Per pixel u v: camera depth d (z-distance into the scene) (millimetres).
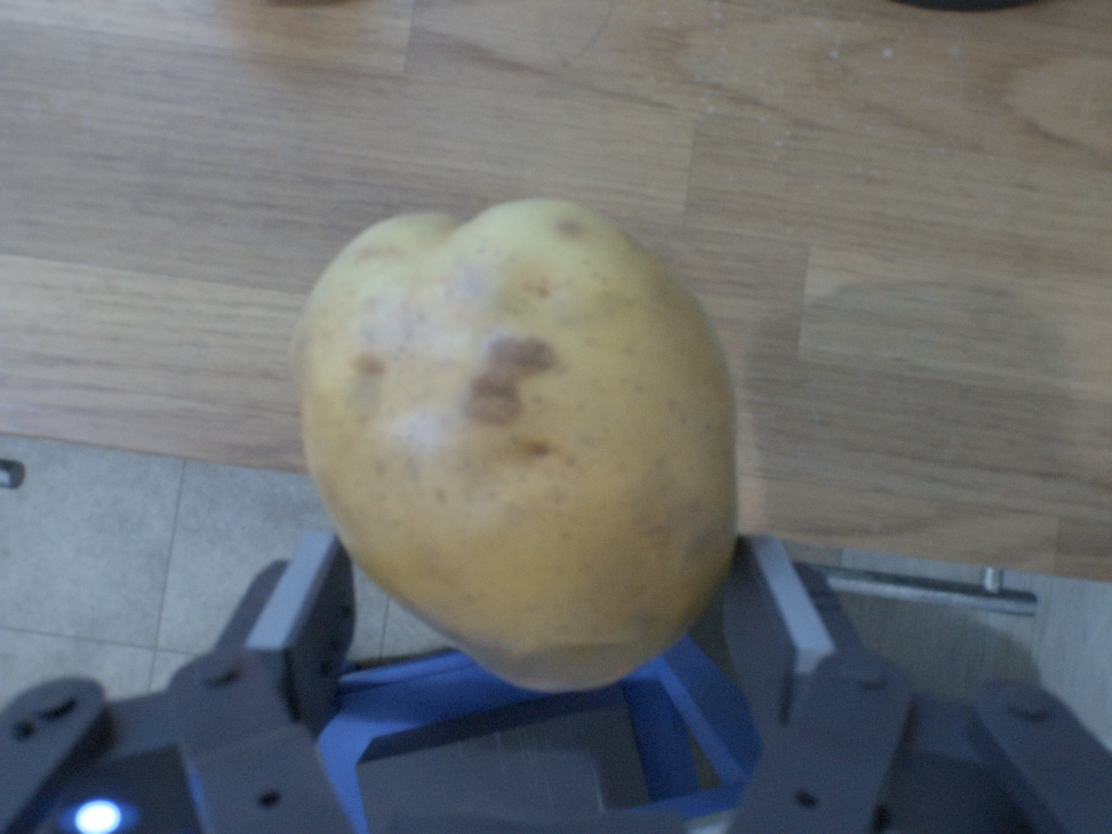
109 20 293
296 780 88
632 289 124
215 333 287
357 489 125
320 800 85
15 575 1175
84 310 287
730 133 294
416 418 119
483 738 925
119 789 106
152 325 287
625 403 119
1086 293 292
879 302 291
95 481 1184
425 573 124
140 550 1179
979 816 107
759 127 294
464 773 922
